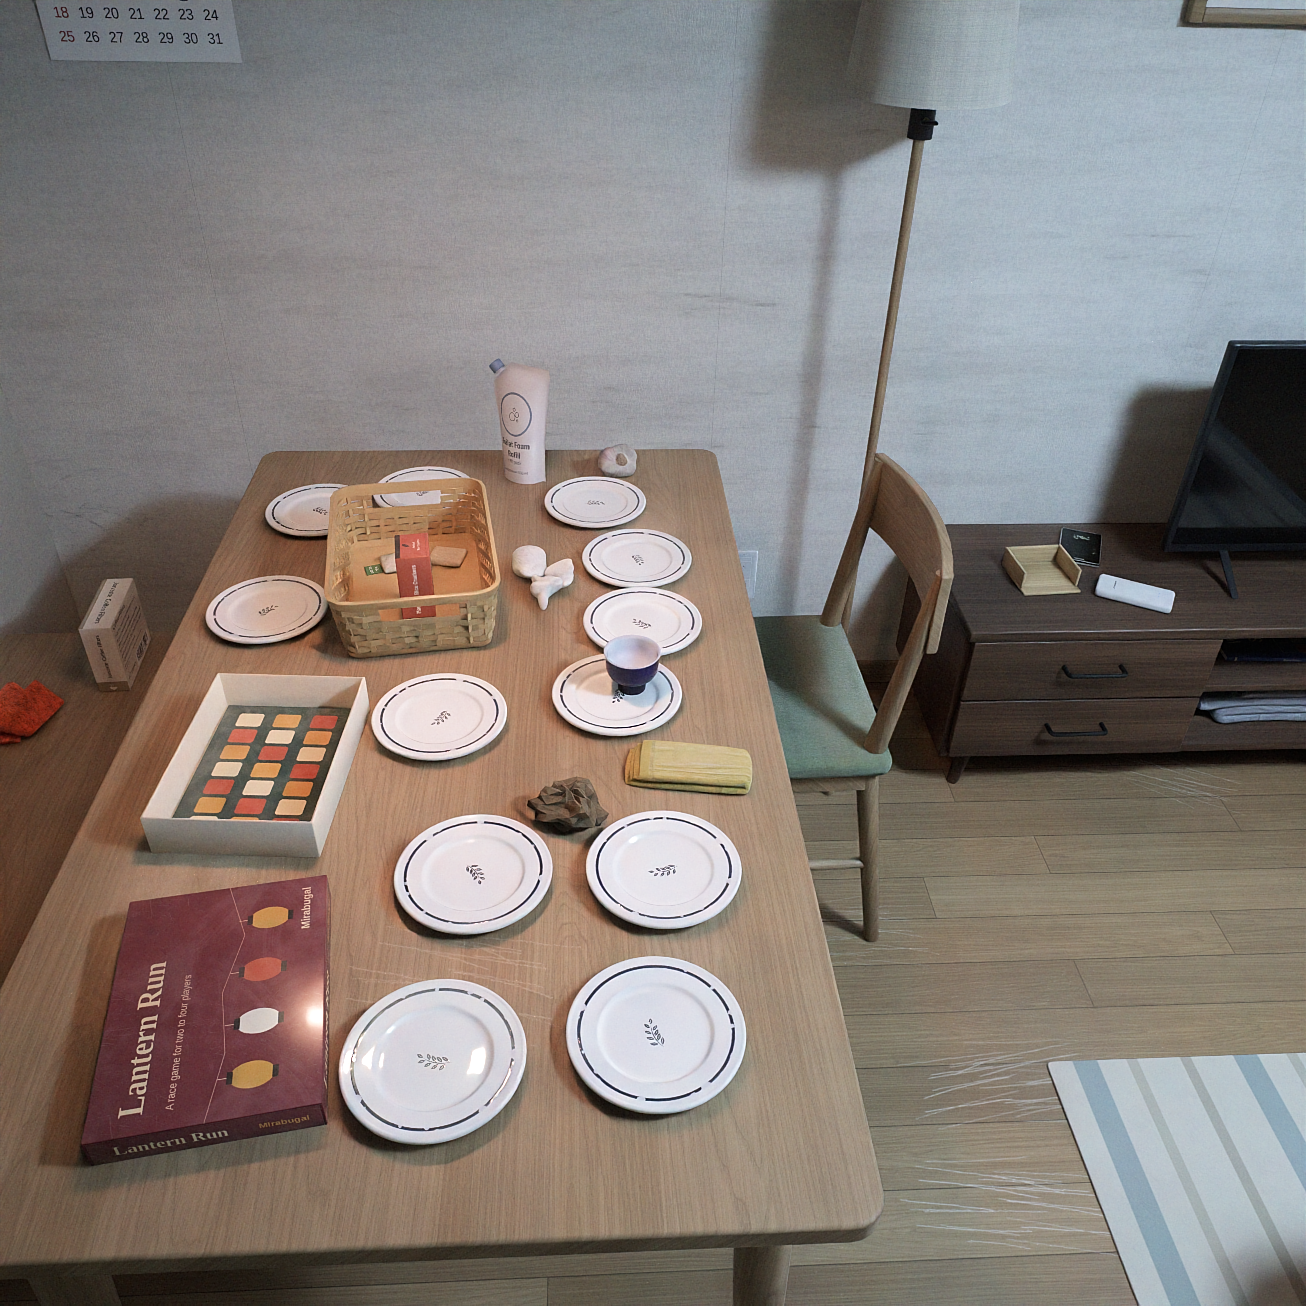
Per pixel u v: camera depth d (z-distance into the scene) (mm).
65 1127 956
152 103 1848
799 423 2249
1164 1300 1534
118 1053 977
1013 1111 1763
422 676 1444
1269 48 1887
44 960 1094
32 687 1830
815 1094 996
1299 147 1985
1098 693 2170
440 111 1878
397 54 1824
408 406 2184
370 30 1802
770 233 2025
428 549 1499
